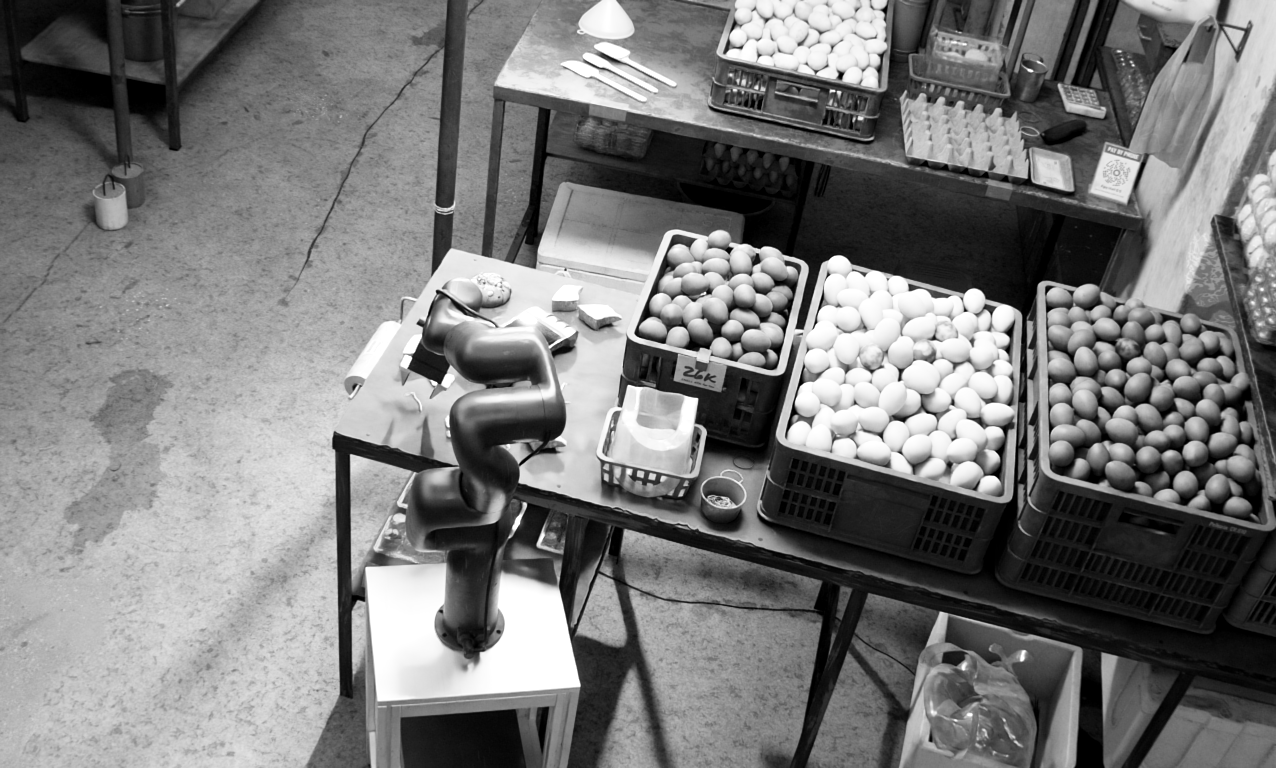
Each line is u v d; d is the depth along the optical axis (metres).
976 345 2.653
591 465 2.543
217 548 3.272
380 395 2.608
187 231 4.247
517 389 2.049
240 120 4.801
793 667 3.252
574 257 3.839
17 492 3.306
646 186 4.830
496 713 2.725
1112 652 2.413
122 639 3.020
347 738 2.917
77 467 3.404
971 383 2.534
